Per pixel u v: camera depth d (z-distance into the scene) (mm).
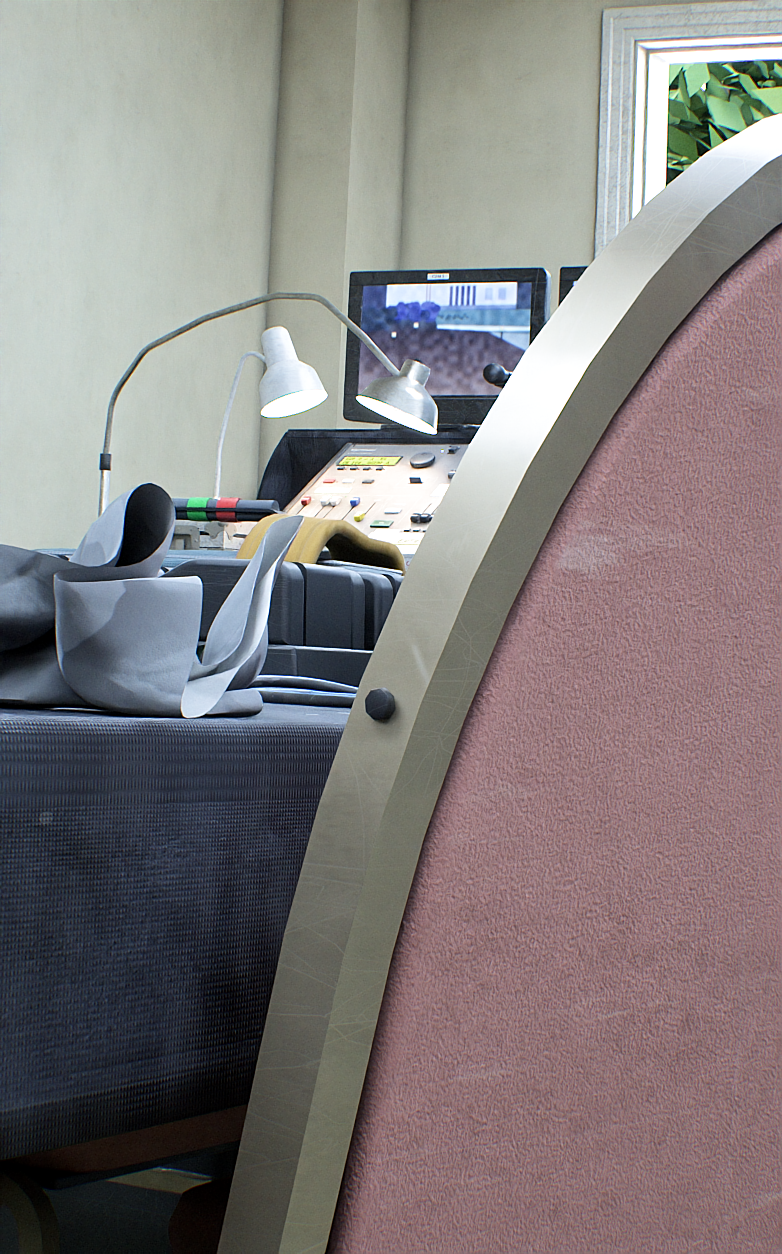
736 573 699
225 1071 672
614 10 6450
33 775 590
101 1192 2307
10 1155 585
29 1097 591
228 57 6349
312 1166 623
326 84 6513
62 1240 2329
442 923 634
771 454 697
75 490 5830
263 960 688
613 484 642
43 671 799
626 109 6435
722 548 690
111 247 5921
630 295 636
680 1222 774
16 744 584
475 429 5179
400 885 620
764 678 725
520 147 6582
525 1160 693
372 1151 638
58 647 767
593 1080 710
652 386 647
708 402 667
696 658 694
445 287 5328
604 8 6486
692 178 666
